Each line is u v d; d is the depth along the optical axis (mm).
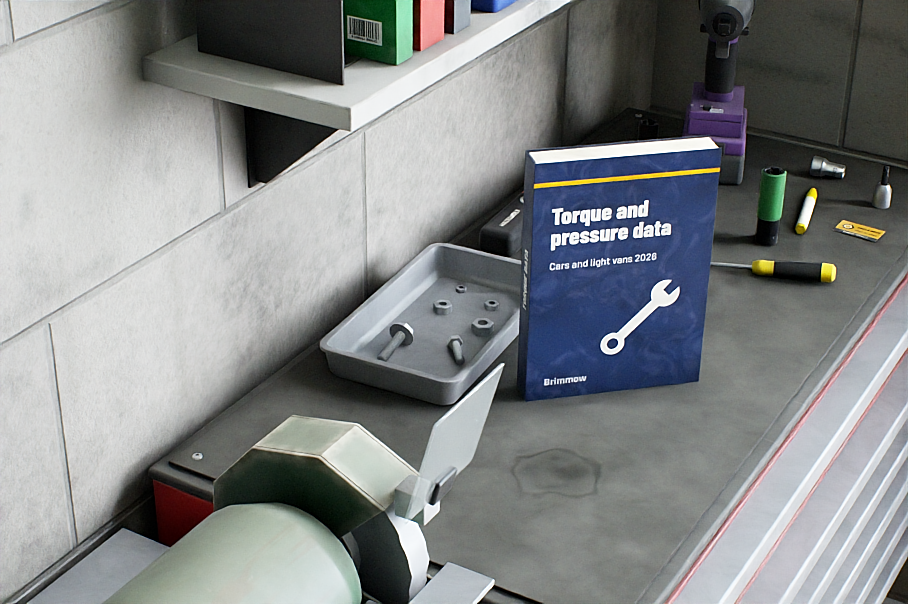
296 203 1525
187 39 1310
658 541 1303
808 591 1632
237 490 1105
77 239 1263
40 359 1261
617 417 1464
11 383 1239
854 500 1677
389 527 1062
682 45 2187
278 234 1511
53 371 1279
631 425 1453
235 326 1488
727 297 1665
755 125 2180
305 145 1403
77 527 1358
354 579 1045
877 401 1809
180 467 1391
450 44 1306
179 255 1385
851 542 1722
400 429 1443
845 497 1647
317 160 1537
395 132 1653
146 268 1349
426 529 1314
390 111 1633
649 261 1443
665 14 2180
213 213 1412
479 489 1364
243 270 1476
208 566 982
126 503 1410
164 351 1402
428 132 1714
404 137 1672
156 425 1420
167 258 1371
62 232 1245
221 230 1429
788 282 1696
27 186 1198
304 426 1095
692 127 1888
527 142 1934
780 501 1428
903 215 1841
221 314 1463
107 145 1265
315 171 1539
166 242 1364
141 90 1284
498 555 1285
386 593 1092
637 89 2195
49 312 1256
